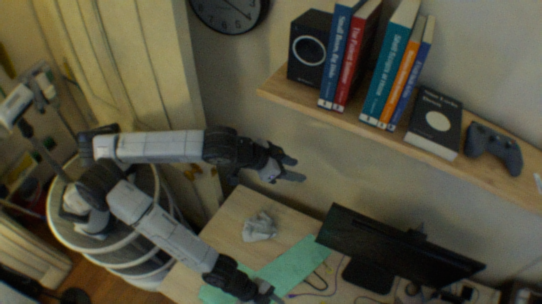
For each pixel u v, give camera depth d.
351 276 1.049
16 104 0.645
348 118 0.563
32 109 1.719
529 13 0.354
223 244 1.145
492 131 0.509
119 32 0.745
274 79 0.635
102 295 1.542
